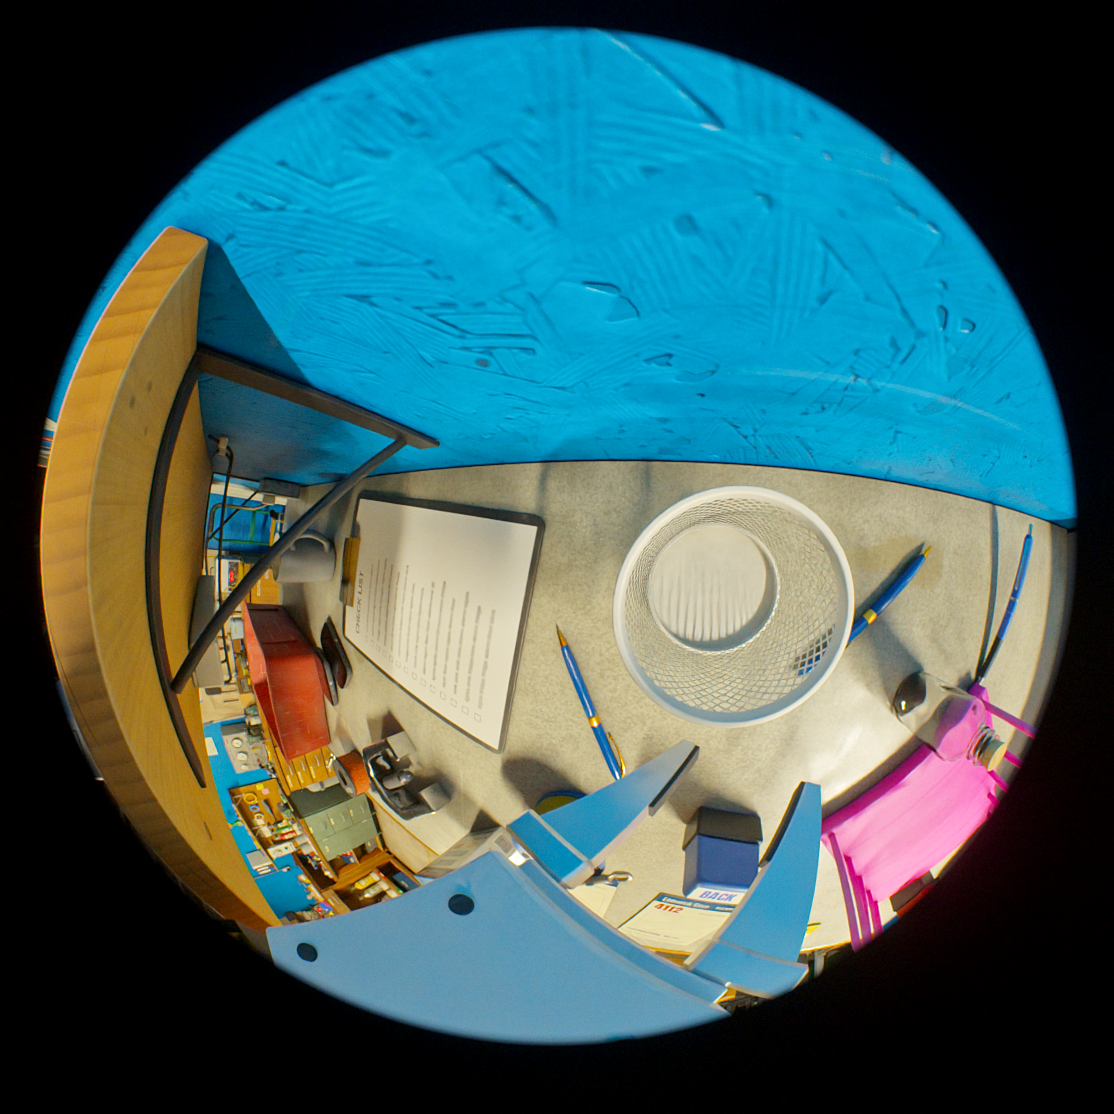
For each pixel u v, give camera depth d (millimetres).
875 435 80
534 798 198
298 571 326
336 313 63
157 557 51
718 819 120
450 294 63
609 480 201
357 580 337
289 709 331
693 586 166
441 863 157
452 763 243
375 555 318
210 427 139
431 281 57
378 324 73
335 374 102
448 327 79
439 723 254
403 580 286
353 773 298
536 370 105
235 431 160
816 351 56
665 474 184
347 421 148
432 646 258
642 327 72
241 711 1311
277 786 1362
